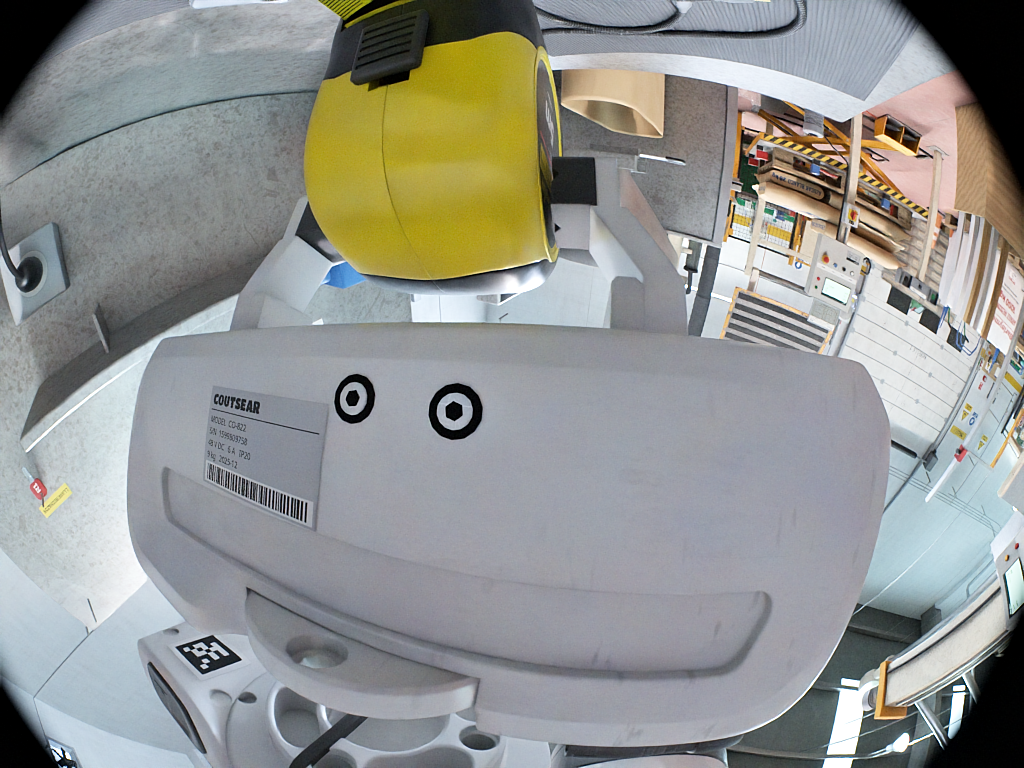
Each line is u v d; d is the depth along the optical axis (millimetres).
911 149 601
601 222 62
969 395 1938
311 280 94
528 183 53
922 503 3146
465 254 66
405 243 65
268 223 414
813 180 1349
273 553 60
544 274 81
